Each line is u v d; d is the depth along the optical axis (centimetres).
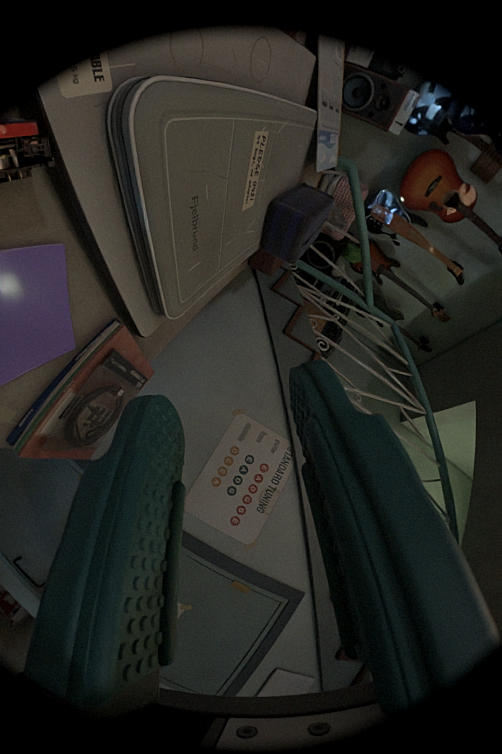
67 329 25.9
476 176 61.8
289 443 77.2
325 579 58.5
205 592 54.3
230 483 69.1
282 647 48.9
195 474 68.6
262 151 26.1
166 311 36.3
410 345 194.0
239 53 11.8
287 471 73.2
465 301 124.3
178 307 38.6
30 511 52.7
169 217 22.2
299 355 89.7
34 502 54.2
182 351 84.3
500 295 100.5
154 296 33.7
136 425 5.1
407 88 40.8
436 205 81.3
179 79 9.6
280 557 62.0
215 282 45.9
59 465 60.8
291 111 22.5
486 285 103.9
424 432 178.6
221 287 70.4
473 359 129.8
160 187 17.8
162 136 13.2
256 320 95.8
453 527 74.5
